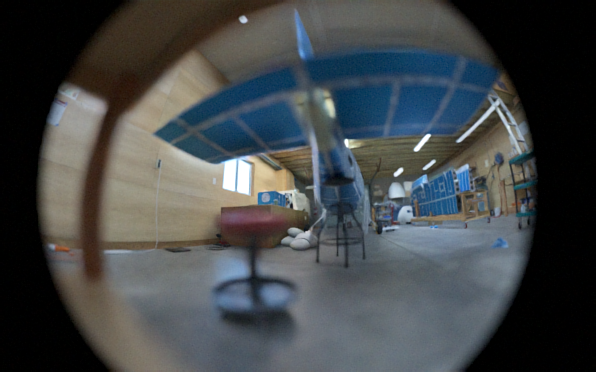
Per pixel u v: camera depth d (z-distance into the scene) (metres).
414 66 0.461
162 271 0.934
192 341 0.332
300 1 0.167
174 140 1.108
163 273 0.899
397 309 0.481
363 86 0.660
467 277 0.464
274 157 5.616
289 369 0.269
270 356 0.324
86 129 0.768
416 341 0.259
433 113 0.712
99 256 0.227
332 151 1.149
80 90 0.162
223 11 0.211
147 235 1.563
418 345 0.238
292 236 2.732
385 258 1.341
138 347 0.092
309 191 9.343
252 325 0.492
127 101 0.314
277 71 0.620
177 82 1.961
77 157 0.708
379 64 0.515
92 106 0.774
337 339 0.388
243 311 0.458
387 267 1.069
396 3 1.083
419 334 0.283
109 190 1.124
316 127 0.875
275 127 1.050
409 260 1.113
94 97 0.229
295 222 3.582
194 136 1.090
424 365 0.154
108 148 0.278
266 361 0.300
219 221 0.591
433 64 0.404
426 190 3.681
